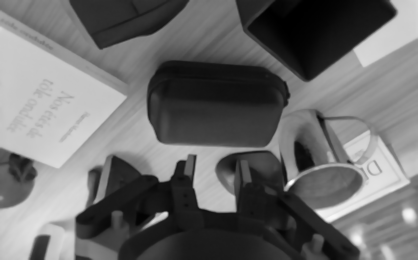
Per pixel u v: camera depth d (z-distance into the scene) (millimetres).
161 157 502
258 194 206
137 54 379
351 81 430
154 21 305
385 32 373
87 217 164
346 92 442
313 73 292
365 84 435
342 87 436
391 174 467
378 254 2628
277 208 206
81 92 383
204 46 379
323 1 323
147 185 201
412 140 519
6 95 379
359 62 411
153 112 365
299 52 317
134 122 449
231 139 372
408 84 441
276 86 369
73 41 363
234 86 360
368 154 379
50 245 576
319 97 444
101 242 162
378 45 384
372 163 484
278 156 521
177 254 115
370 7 277
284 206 201
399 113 477
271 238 169
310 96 442
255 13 247
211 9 350
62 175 512
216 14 354
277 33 313
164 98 342
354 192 424
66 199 554
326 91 438
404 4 353
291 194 207
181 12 349
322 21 312
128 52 377
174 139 365
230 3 347
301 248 188
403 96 455
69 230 618
